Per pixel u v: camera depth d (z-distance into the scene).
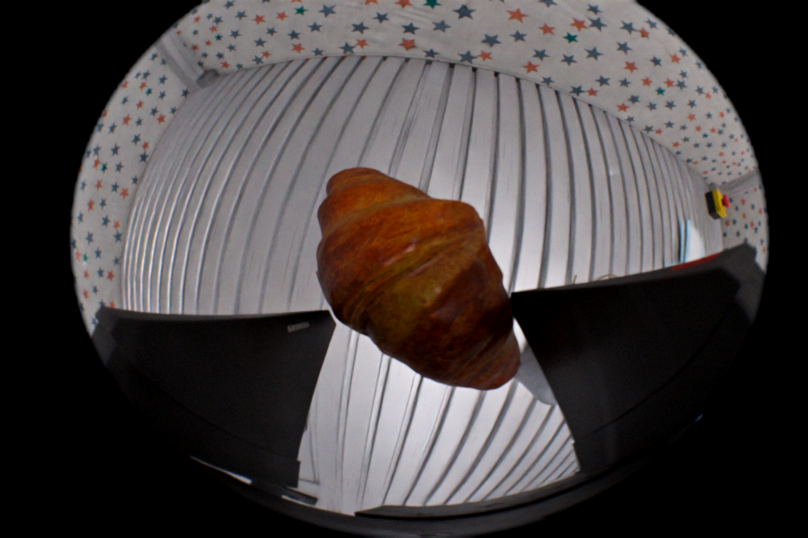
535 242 0.244
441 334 0.073
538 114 0.279
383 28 0.226
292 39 0.232
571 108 0.289
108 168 0.124
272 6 0.136
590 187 0.272
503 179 0.255
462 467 0.183
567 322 0.052
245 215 0.234
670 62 0.096
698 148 0.227
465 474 0.189
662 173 0.285
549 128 0.275
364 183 0.106
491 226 0.245
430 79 0.282
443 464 0.185
